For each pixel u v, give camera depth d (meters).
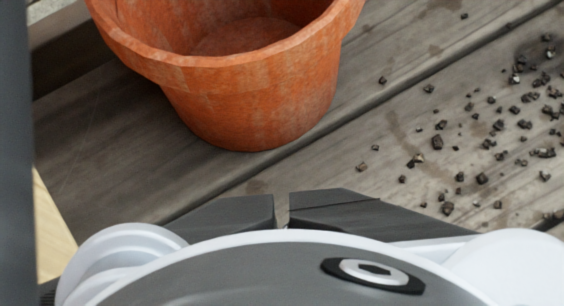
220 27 0.711
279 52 0.576
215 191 0.673
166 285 0.111
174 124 0.692
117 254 0.143
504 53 0.691
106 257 0.143
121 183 0.677
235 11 0.709
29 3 1.948
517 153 0.659
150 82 0.707
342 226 0.197
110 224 0.665
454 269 0.125
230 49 0.703
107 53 0.782
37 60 0.756
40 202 0.513
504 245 0.124
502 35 0.698
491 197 0.648
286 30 0.705
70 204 0.674
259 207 0.216
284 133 0.664
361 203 0.212
